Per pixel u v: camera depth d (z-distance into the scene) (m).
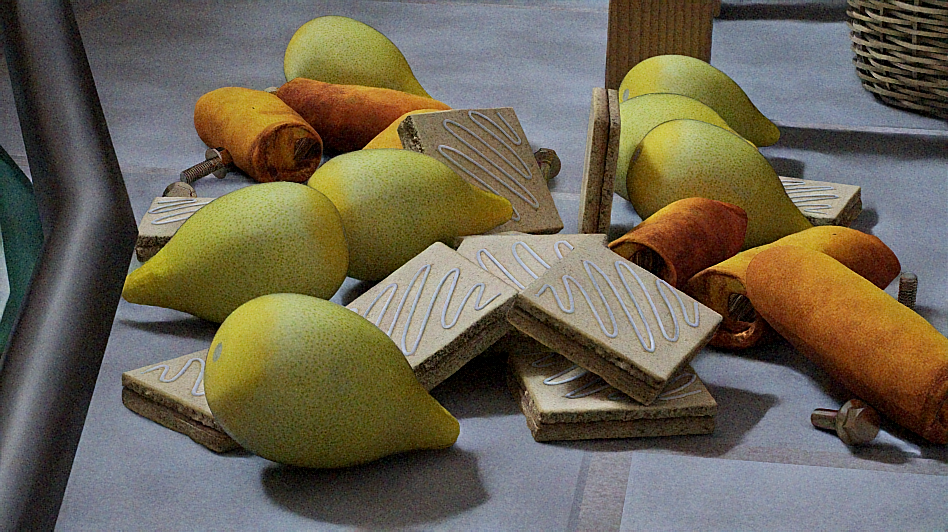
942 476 0.764
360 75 1.205
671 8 1.196
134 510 0.717
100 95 1.293
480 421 0.802
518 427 0.797
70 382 0.108
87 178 0.126
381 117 1.133
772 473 0.762
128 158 1.154
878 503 0.739
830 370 0.819
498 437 0.787
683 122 0.995
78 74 0.139
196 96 1.297
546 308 0.792
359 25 1.222
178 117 1.245
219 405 0.724
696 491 0.745
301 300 0.732
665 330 0.809
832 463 0.775
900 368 0.776
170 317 0.906
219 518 0.713
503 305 0.816
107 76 1.343
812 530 0.717
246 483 0.741
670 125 0.994
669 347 0.799
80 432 0.106
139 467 0.752
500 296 0.819
